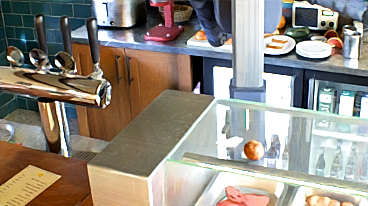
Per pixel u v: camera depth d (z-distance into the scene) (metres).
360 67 2.388
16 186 1.304
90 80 1.371
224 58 2.645
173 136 0.999
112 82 3.031
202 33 2.754
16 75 1.454
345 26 2.657
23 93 1.457
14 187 1.300
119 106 3.083
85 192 1.276
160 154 0.942
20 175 1.351
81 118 3.236
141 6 3.117
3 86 1.475
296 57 2.530
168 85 2.883
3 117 4.091
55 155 1.441
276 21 2.158
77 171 1.364
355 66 2.401
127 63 2.869
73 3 3.599
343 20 2.878
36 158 1.429
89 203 1.234
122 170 0.899
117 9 3.007
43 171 1.366
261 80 2.179
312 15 2.830
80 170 1.368
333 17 2.794
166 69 2.845
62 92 1.388
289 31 2.769
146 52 2.843
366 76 2.418
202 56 2.917
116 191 0.919
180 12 3.081
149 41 2.832
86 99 1.362
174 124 1.042
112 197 0.930
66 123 1.497
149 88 2.942
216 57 2.661
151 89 2.940
